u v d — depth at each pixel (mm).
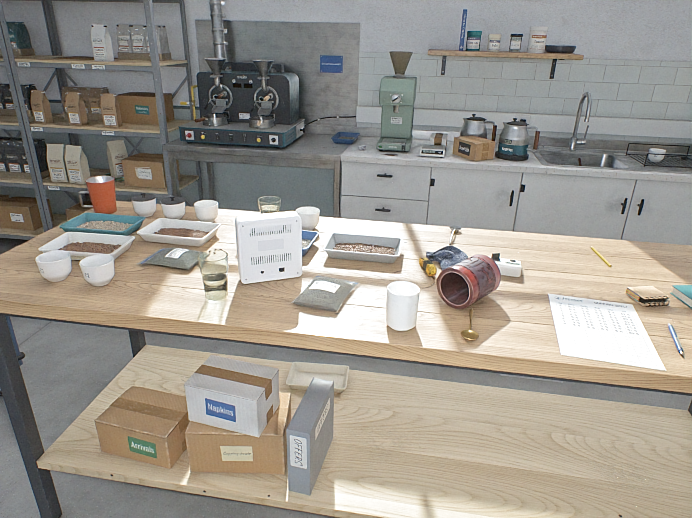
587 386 2494
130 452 1635
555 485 1588
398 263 1554
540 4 3013
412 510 1494
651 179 2713
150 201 1852
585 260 1604
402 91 2933
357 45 3265
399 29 3194
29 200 3870
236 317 1247
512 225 2962
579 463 1671
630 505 1526
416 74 3273
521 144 2881
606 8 2965
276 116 3222
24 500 1835
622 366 1096
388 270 1508
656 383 1085
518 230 2968
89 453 1666
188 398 1549
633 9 2945
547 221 2918
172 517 1784
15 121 3440
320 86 3405
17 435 1592
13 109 3623
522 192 2877
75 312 1276
